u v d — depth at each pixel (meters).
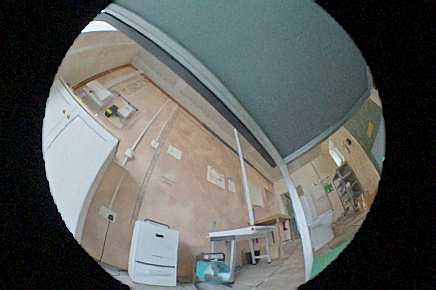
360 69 0.184
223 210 1.588
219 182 1.923
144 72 1.854
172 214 1.011
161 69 1.860
